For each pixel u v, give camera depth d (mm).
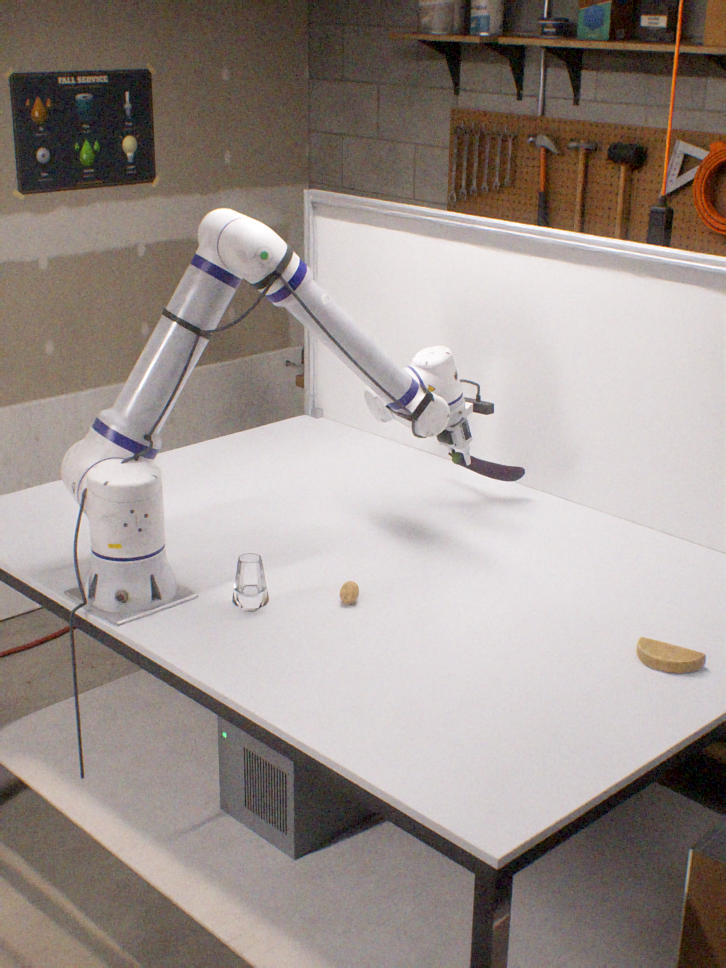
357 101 4954
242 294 5204
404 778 2197
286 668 2550
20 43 4294
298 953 2748
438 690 2477
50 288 4618
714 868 2135
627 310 3143
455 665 2570
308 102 5161
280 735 2346
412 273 3638
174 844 3094
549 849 2116
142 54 4608
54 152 4482
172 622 2730
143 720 3619
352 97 4969
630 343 3160
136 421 2861
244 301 5221
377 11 4766
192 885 2953
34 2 4287
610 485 3310
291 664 2566
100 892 3285
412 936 2802
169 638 2662
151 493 2710
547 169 4319
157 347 2849
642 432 3198
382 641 2662
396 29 4716
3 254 4461
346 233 3793
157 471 2743
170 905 3242
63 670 4355
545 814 2106
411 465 3660
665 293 3054
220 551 3080
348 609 2798
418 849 3088
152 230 4837
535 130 4318
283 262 2731
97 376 4851
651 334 3110
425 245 3576
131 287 4844
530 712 2405
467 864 2067
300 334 5469
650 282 3077
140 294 4879
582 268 3210
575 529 3235
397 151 4857
